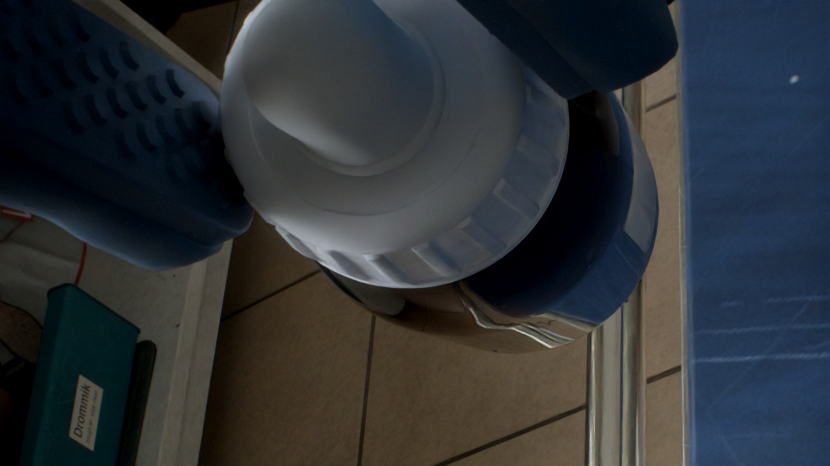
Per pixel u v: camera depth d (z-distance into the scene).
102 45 0.166
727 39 0.473
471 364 1.721
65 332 1.772
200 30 2.392
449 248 0.181
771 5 0.468
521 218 0.187
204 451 1.923
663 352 1.572
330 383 1.842
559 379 1.636
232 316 2.014
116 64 0.166
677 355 1.560
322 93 0.153
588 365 0.515
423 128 0.171
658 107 1.730
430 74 0.170
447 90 0.173
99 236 0.171
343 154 0.167
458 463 1.666
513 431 1.642
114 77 0.166
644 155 0.242
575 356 1.638
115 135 0.163
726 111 0.460
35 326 1.863
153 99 0.173
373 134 0.163
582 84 0.169
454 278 0.191
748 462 0.401
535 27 0.155
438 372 1.745
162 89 0.173
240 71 0.176
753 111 0.453
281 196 0.175
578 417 1.598
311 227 0.175
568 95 0.171
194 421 1.825
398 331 1.813
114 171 0.160
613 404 0.501
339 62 0.153
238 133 0.176
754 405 0.408
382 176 0.174
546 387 1.642
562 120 0.188
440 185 0.173
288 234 0.178
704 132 0.461
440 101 0.171
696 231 0.446
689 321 0.434
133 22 1.915
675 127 1.701
